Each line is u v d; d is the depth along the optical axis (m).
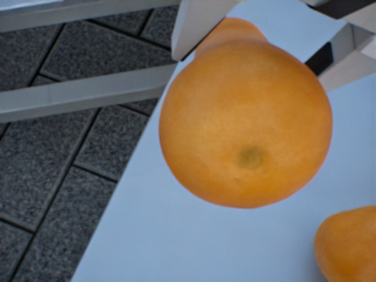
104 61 1.410
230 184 0.368
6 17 0.969
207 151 0.362
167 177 0.770
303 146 0.363
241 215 0.755
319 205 0.757
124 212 0.759
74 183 1.332
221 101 0.358
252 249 0.744
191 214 0.757
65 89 1.160
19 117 1.168
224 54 0.369
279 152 0.361
